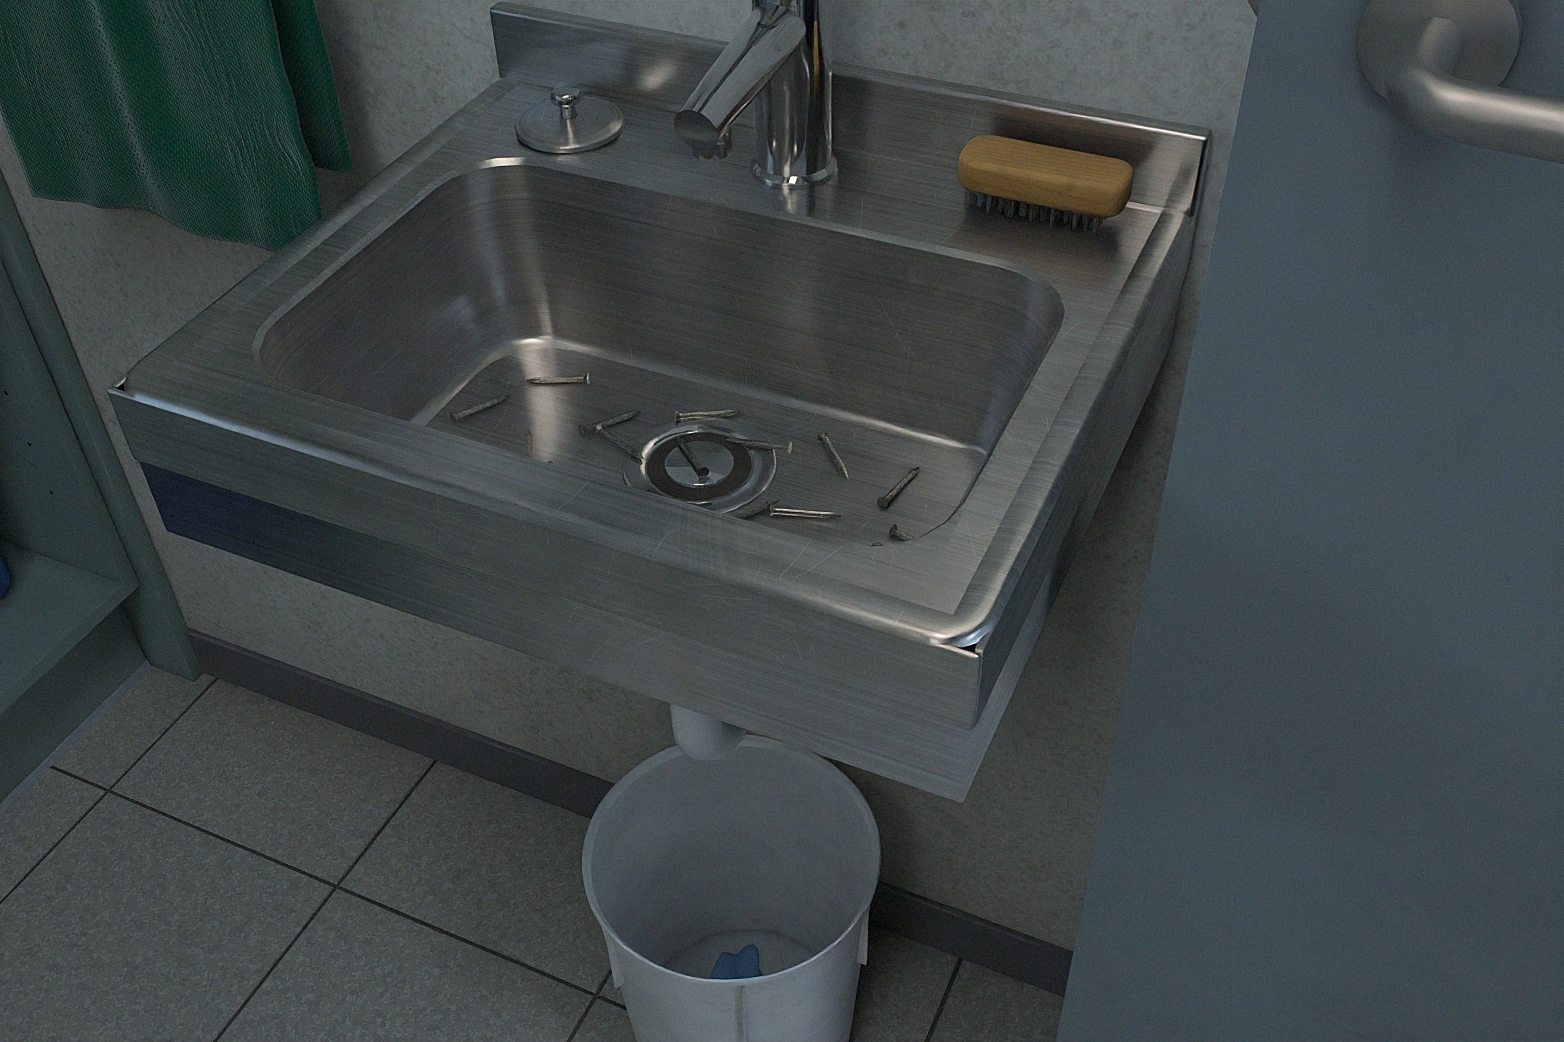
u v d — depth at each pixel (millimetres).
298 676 1653
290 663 1655
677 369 959
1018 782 1254
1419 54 492
